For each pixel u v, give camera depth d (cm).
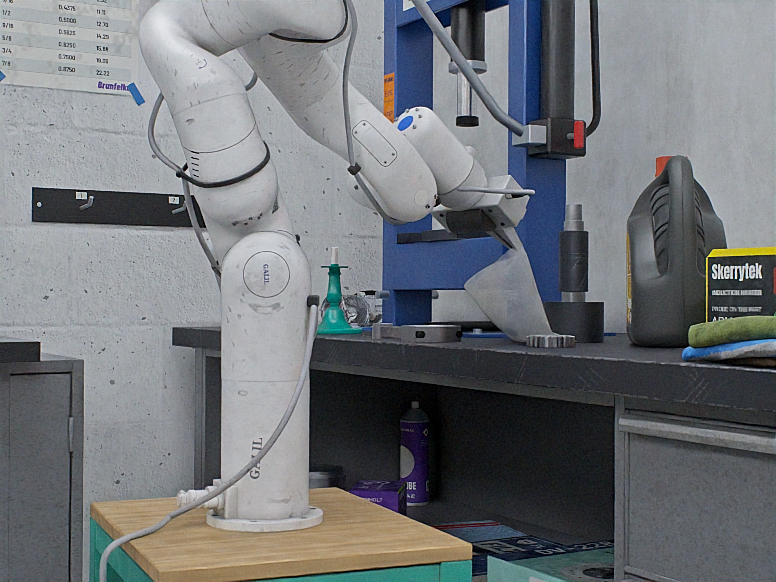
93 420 248.5
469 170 159.3
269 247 124.3
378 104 282.8
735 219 203.3
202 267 260.7
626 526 133.5
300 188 272.5
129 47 252.4
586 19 238.3
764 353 111.5
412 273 227.5
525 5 198.4
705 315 156.4
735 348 116.0
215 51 131.9
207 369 247.0
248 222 131.0
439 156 156.0
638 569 131.9
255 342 124.6
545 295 200.1
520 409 246.8
